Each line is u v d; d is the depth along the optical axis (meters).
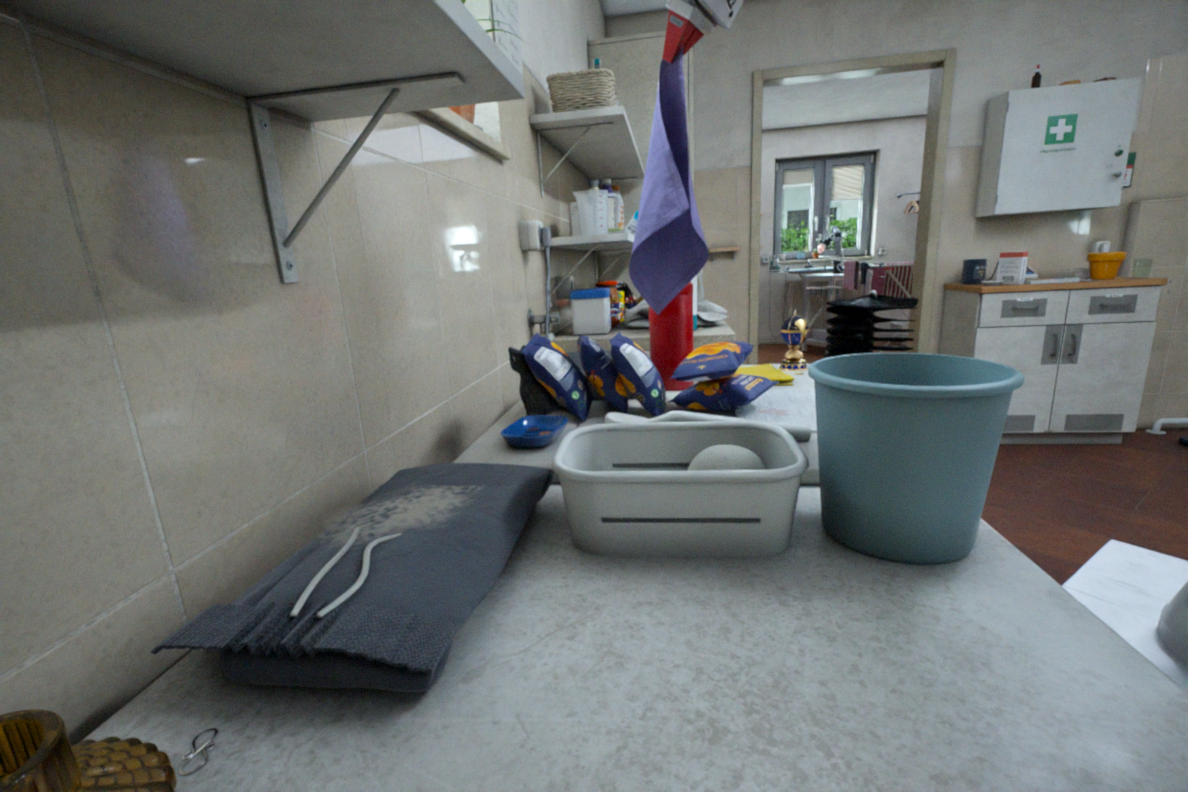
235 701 0.316
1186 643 0.516
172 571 0.388
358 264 0.623
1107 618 0.582
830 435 0.430
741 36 2.970
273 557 0.484
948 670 0.308
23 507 0.300
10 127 0.298
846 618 0.356
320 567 0.384
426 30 0.355
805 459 0.426
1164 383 3.003
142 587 0.366
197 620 0.334
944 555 0.407
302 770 0.269
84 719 0.329
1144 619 0.577
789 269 6.136
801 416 0.765
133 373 0.362
